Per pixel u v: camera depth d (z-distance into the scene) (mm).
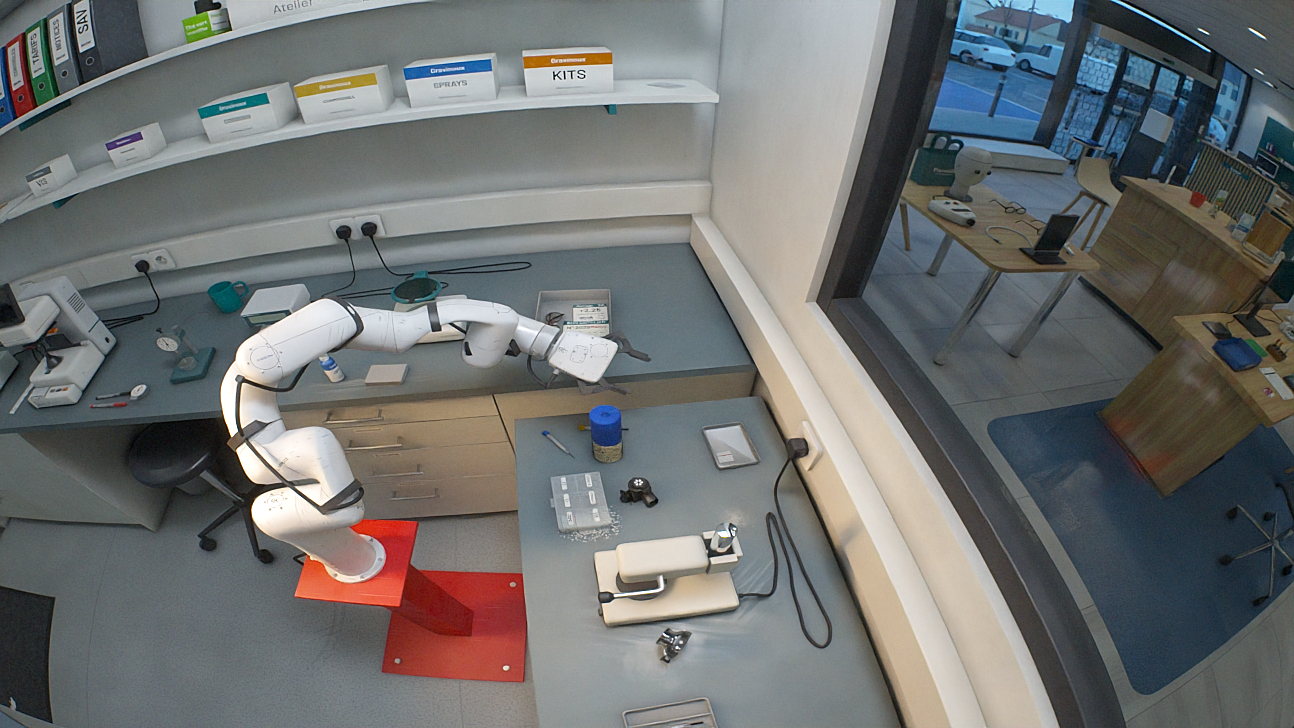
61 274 1241
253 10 729
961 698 535
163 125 1023
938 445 677
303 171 1249
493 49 1076
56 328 1024
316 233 1368
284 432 753
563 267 1527
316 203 1338
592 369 1001
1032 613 487
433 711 1288
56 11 476
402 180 1334
